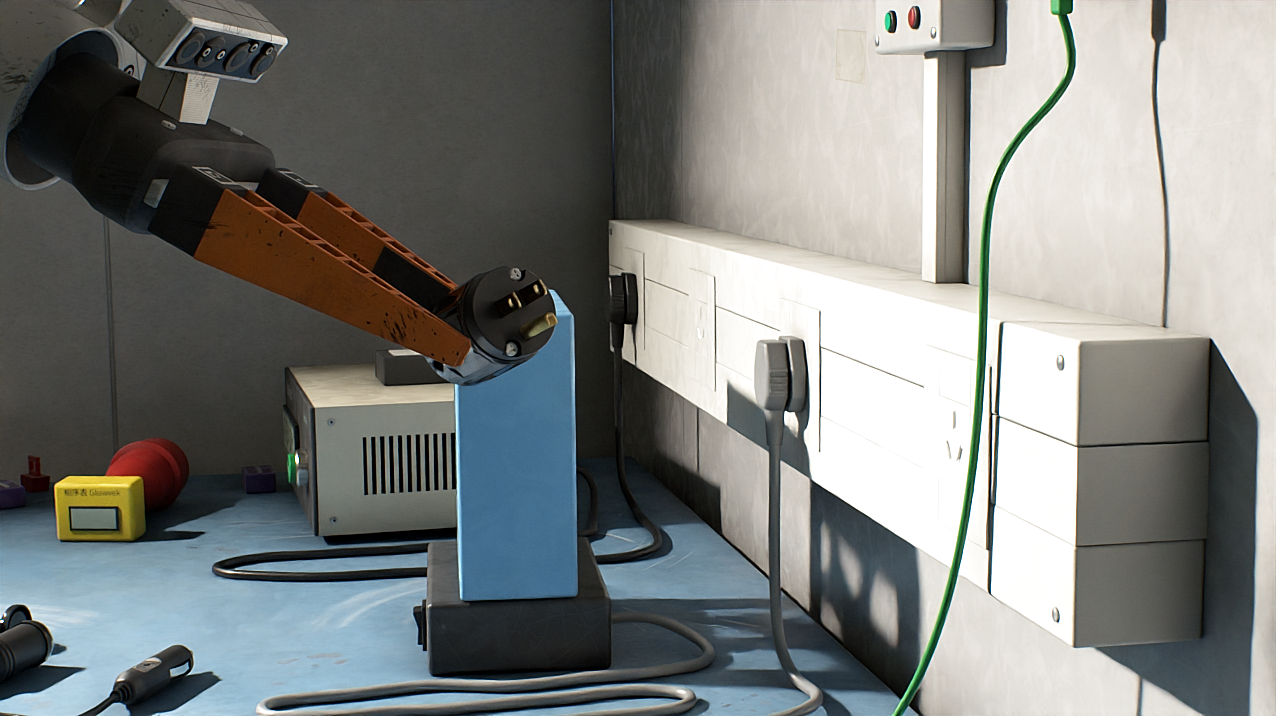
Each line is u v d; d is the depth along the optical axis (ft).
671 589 4.226
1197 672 2.373
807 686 3.412
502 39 6.225
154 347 6.123
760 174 4.429
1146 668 2.514
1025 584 2.460
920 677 2.639
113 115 2.333
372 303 2.274
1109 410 2.291
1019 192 2.889
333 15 6.108
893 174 3.476
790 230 4.187
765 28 4.341
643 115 5.807
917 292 2.965
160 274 6.099
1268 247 2.168
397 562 4.519
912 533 2.898
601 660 3.592
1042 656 2.861
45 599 4.193
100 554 4.637
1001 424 2.527
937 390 2.755
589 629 3.582
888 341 2.982
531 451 3.528
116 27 2.307
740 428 3.969
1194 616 2.347
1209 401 2.319
